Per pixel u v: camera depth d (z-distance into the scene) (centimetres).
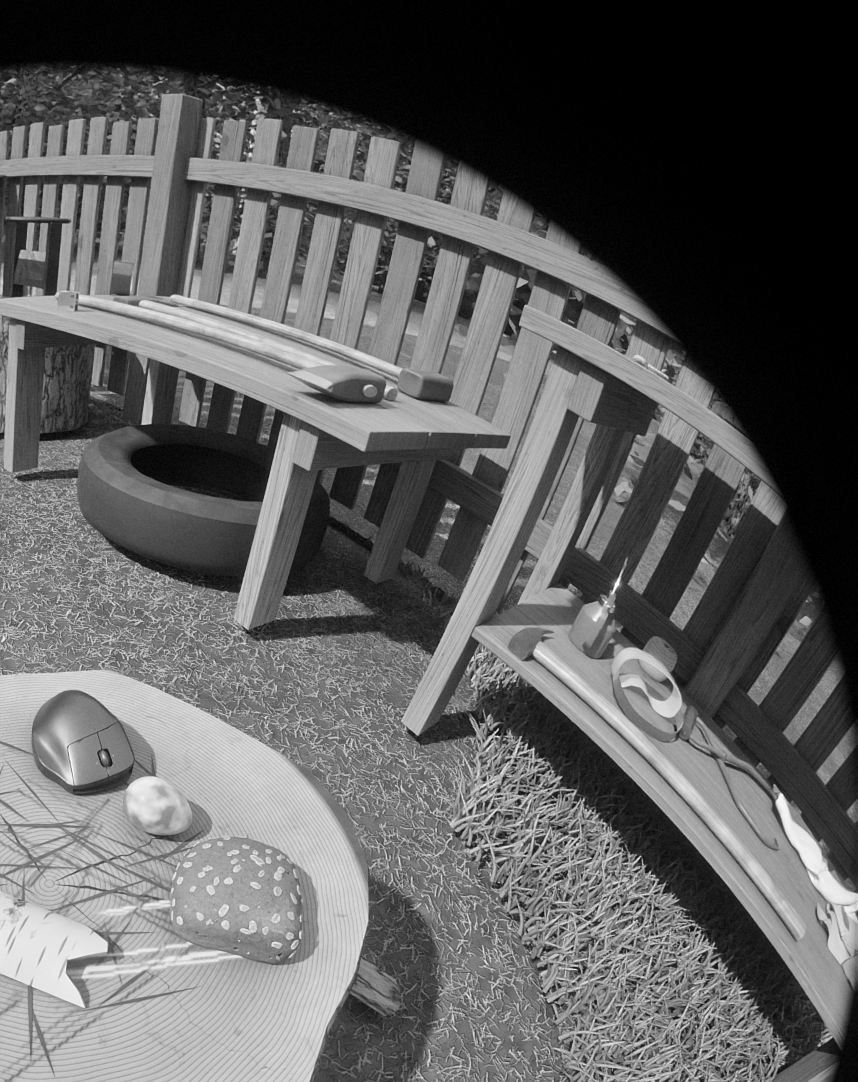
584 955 86.2
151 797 52.6
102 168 143.3
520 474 75.3
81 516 160.4
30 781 58.1
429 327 113.4
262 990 48.4
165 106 107.5
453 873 102.5
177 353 102.1
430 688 109.7
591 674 94.4
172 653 128.3
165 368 166.7
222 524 128.6
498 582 89.8
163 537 134.1
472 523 136.5
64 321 118.0
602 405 59.3
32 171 162.4
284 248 127.3
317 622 140.8
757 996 82.3
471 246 90.0
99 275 180.7
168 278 157.5
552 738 119.0
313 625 139.9
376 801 110.2
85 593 138.5
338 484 163.2
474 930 96.2
